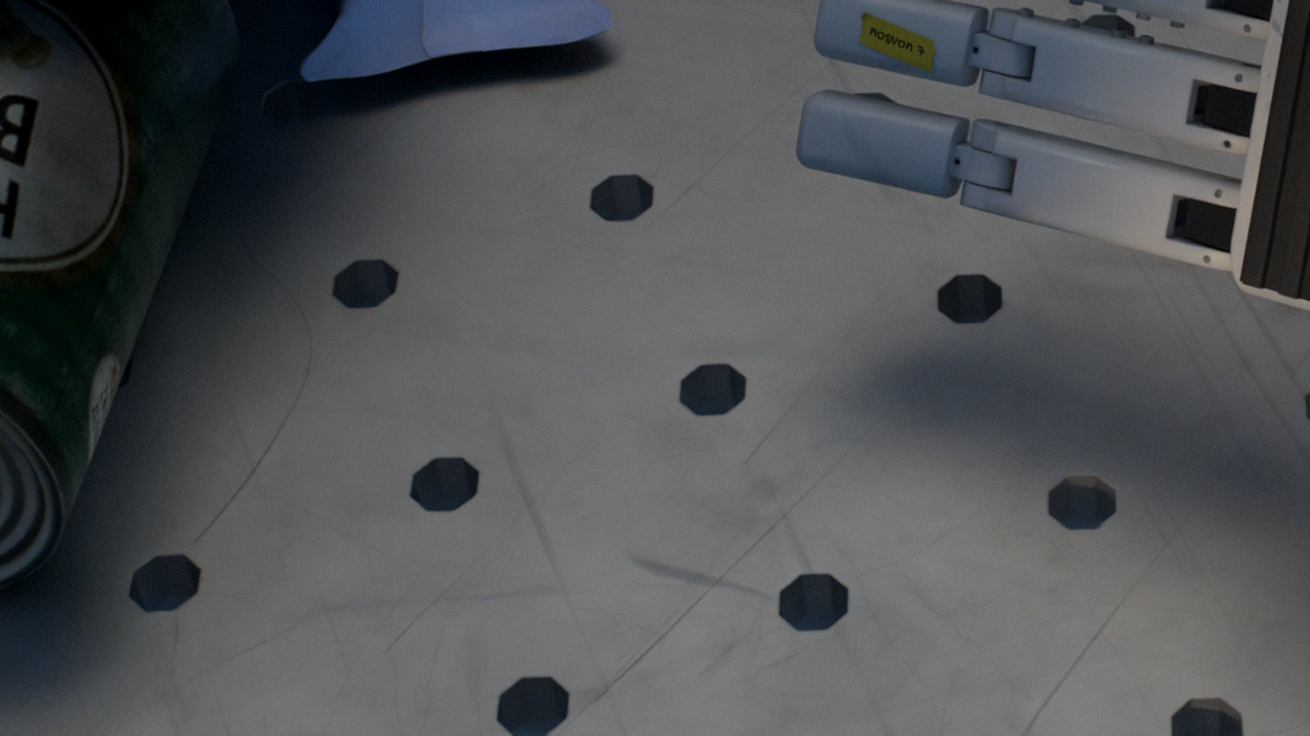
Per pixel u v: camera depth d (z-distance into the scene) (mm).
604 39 741
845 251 699
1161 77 628
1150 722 622
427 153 720
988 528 652
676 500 658
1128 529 651
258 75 736
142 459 667
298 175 717
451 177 715
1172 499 655
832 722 623
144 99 660
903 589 642
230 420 673
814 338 684
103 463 667
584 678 631
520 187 713
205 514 658
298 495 660
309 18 748
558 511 656
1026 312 687
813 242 701
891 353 681
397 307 692
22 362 613
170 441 670
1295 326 683
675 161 717
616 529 653
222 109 697
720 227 704
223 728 625
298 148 722
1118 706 624
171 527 656
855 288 692
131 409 676
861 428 668
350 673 633
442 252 701
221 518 657
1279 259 608
